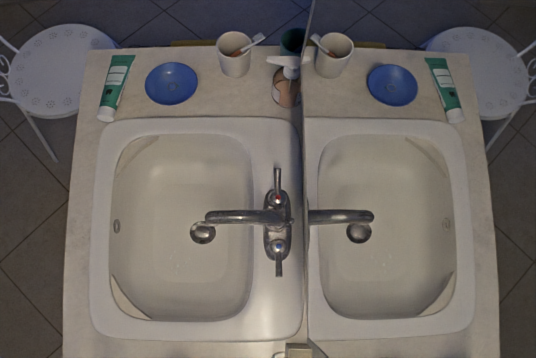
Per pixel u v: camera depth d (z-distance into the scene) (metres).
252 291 0.891
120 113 0.989
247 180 1.044
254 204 0.934
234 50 0.996
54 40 1.504
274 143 0.963
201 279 1.044
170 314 0.950
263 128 0.970
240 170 1.076
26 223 1.787
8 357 1.653
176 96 0.994
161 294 1.027
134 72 1.013
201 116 0.988
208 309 0.992
